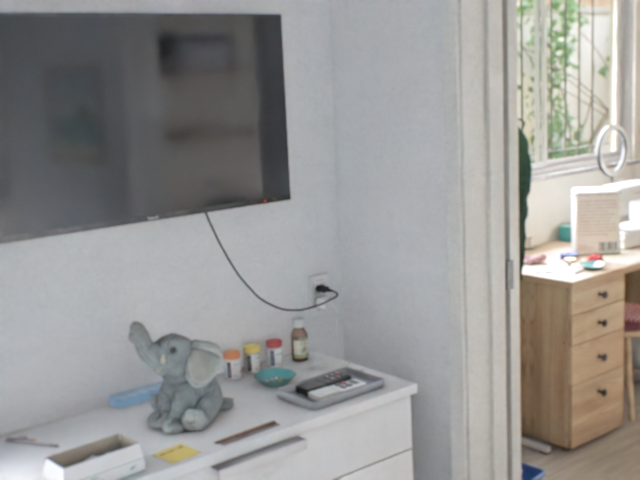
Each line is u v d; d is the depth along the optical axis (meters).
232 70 2.388
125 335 2.345
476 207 2.388
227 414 2.216
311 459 2.188
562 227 4.610
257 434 2.084
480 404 2.481
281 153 2.515
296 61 2.596
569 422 3.918
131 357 2.362
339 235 2.763
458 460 2.497
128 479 1.879
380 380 2.342
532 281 3.940
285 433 2.113
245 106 2.425
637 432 4.152
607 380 4.045
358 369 2.485
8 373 2.160
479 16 2.319
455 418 2.482
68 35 2.099
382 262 2.633
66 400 2.261
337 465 2.243
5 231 2.054
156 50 2.244
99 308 2.291
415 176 2.482
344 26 2.613
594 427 4.019
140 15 2.208
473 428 2.473
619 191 4.206
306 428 2.152
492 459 2.531
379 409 2.314
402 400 2.364
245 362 2.518
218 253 2.497
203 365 2.123
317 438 2.193
